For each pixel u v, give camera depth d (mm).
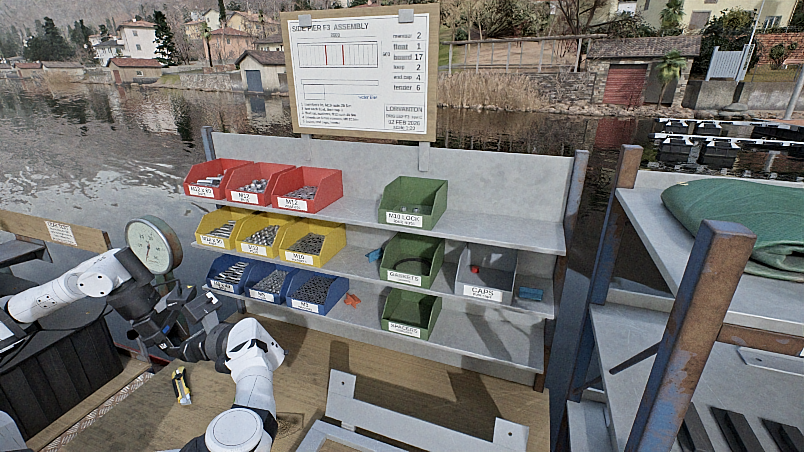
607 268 959
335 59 1018
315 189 1169
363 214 1039
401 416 973
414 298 1237
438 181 1056
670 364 471
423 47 927
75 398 1775
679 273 508
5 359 1534
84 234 1772
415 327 1065
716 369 786
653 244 593
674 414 494
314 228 1276
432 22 900
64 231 1823
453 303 1198
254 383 652
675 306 472
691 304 436
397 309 1204
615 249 935
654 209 743
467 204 1058
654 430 513
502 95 25147
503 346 1048
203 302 821
